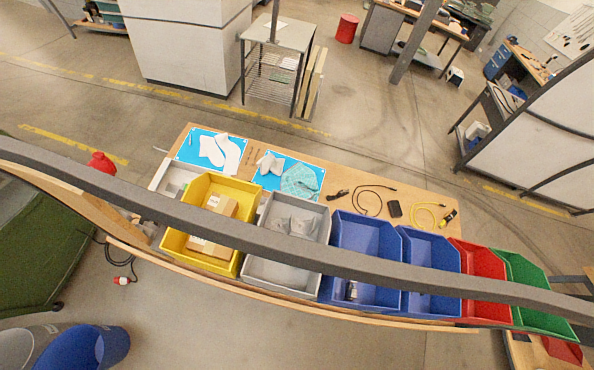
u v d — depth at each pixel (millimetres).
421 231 603
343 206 1035
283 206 641
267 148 1137
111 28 2749
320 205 601
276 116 2469
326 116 2588
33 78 2268
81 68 2482
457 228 1063
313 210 640
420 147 2588
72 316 1208
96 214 397
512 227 2201
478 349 1476
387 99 2964
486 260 578
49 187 341
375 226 644
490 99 2064
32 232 980
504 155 2082
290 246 234
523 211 2363
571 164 1887
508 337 1379
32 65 2387
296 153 1149
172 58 2109
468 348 1475
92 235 1430
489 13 4344
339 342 1443
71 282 1310
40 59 2471
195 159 1040
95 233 1532
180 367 1197
